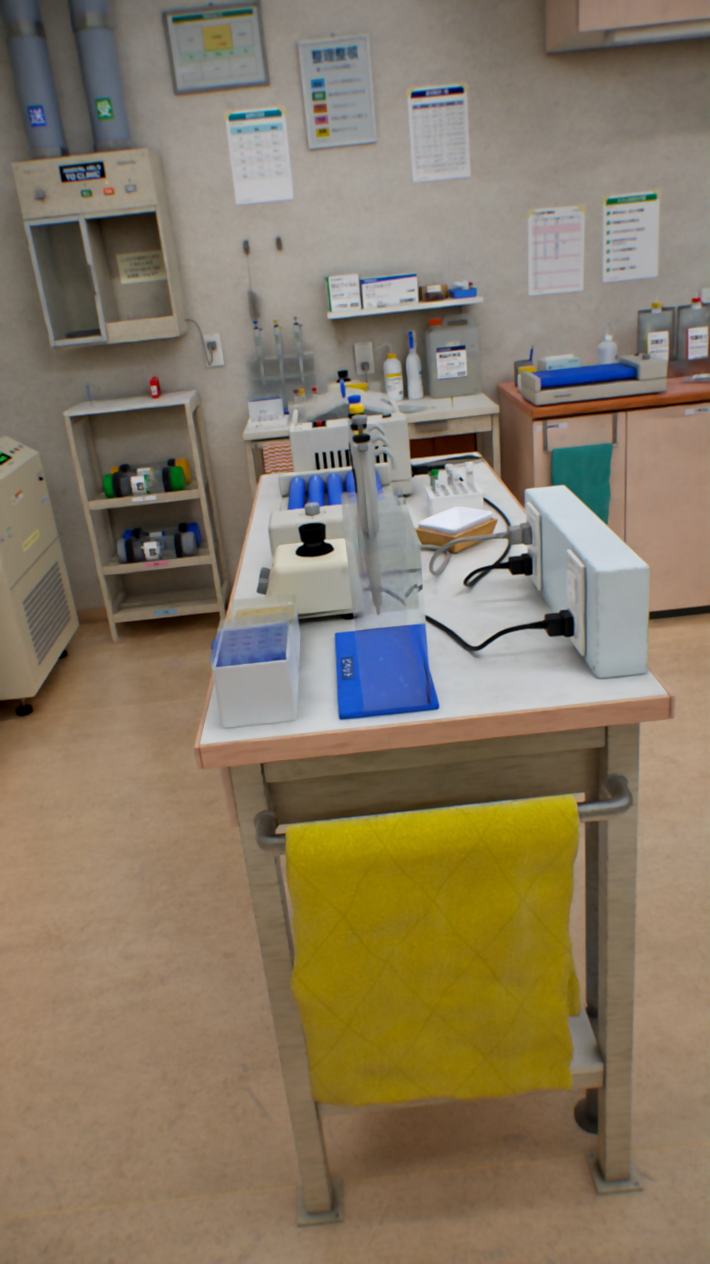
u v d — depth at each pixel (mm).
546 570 1339
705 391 3044
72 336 3318
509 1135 1515
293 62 3193
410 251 3439
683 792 2357
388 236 3417
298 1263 1358
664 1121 1510
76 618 3624
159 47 3161
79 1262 1392
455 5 3147
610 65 3233
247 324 3516
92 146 3267
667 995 1752
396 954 1103
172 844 2373
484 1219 1390
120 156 3057
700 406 3083
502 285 3497
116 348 3531
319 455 1955
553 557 1284
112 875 2276
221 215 3368
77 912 2158
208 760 1075
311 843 1043
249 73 3195
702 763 2472
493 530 1672
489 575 1501
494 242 3438
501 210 3398
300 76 3210
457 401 3399
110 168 3070
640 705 1069
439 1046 1168
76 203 3106
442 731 1072
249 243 3408
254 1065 1698
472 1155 1489
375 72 3214
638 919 1949
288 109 3247
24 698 3164
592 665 1133
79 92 3202
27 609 3084
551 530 1279
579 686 1111
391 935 1093
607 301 3534
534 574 1387
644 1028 1686
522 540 1371
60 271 3408
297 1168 1498
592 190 3384
